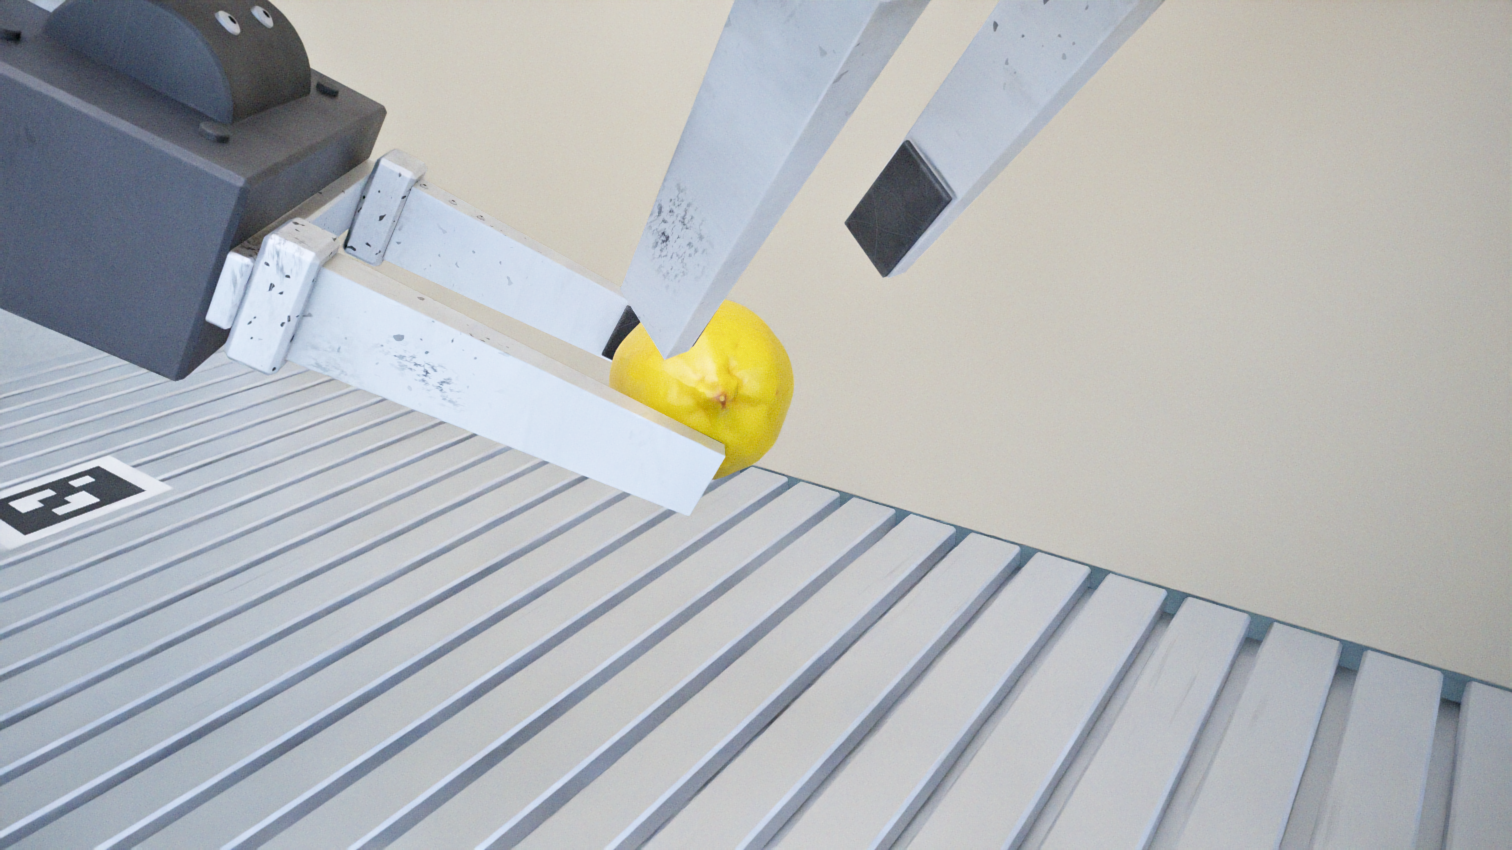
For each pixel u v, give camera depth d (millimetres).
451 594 499
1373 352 390
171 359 220
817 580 498
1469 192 355
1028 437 493
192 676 437
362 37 700
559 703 415
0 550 543
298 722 404
